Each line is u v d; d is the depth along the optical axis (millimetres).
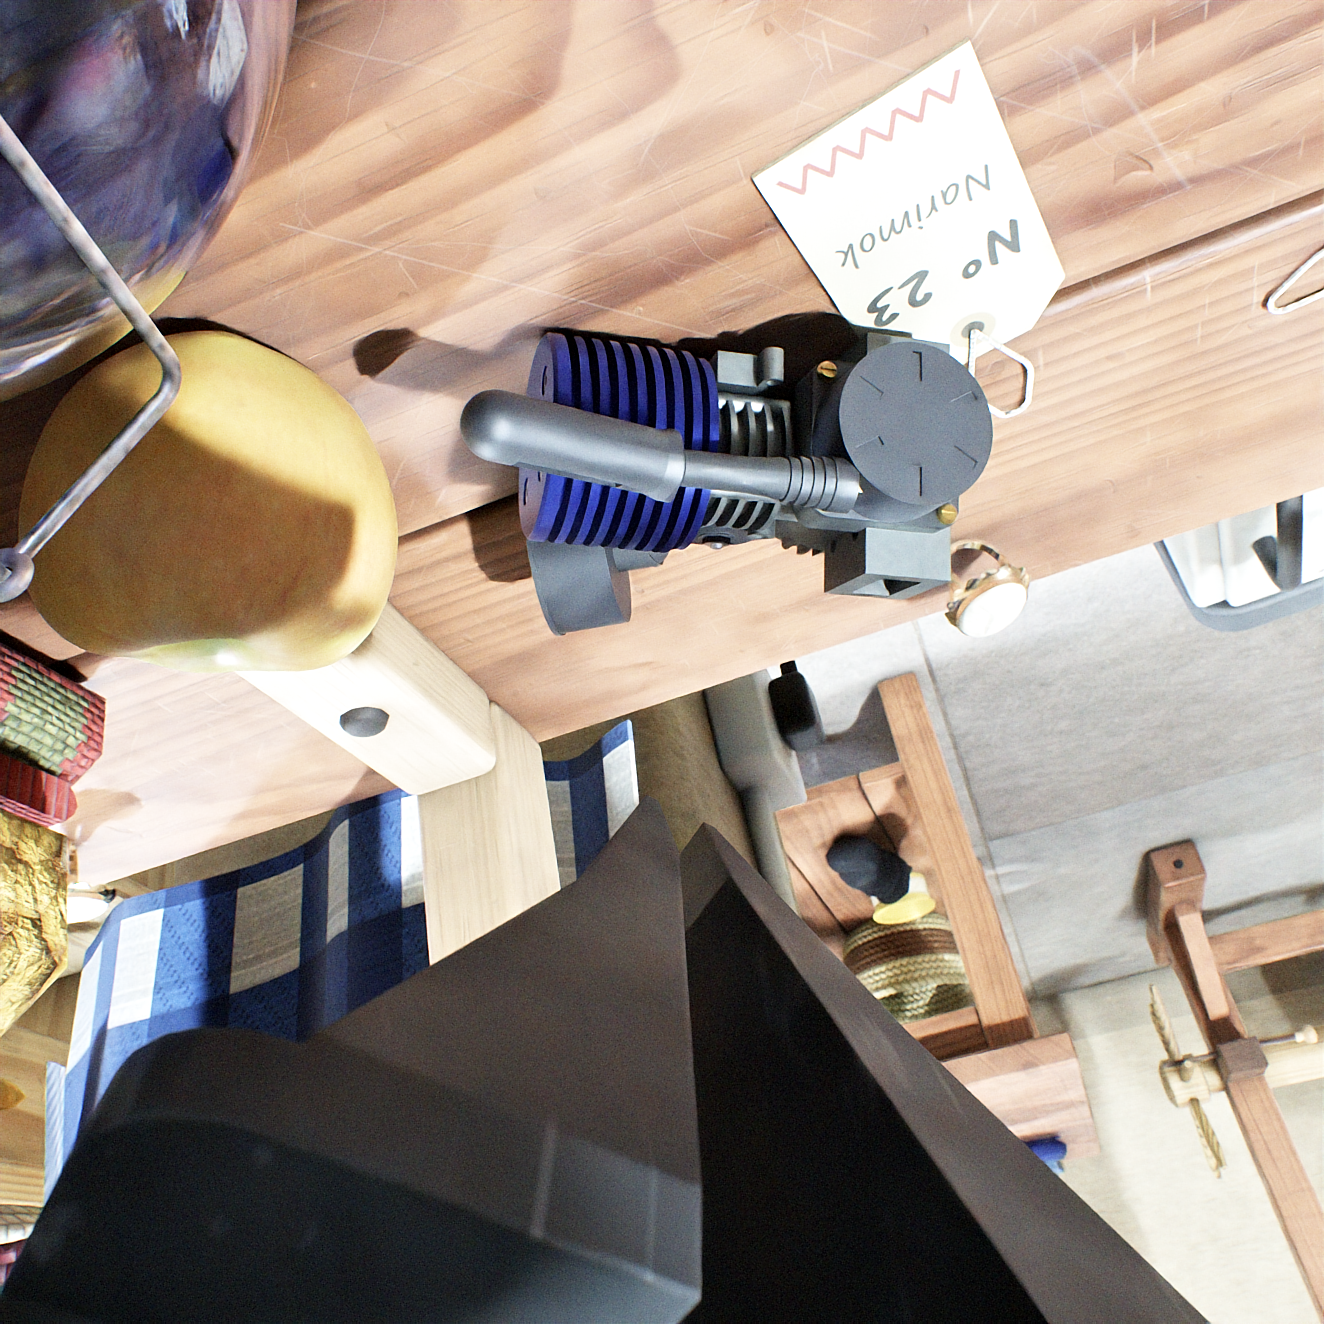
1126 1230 2960
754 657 406
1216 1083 2402
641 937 94
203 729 386
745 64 223
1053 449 337
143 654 244
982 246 268
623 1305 59
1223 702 1800
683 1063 77
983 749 1799
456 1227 57
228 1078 56
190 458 215
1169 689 1730
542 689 400
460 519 325
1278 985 3077
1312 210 281
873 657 1505
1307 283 299
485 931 360
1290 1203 2270
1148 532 382
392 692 330
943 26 224
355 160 226
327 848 577
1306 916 2610
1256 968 3109
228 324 253
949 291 278
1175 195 268
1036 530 370
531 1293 59
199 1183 56
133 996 541
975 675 1592
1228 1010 2426
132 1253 59
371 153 226
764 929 113
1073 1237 83
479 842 373
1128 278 289
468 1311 60
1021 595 349
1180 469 356
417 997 68
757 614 384
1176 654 1640
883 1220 85
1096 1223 87
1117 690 1704
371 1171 55
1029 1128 1633
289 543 223
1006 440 330
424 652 351
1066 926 2691
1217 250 286
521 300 261
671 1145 66
